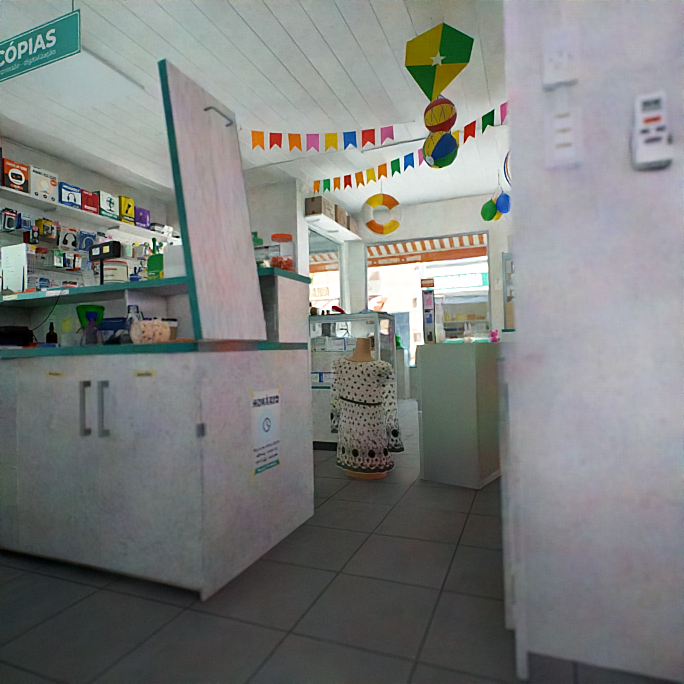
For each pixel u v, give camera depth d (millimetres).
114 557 1487
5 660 1129
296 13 2923
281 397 1836
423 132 4591
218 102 1656
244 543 1570
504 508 1086
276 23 3008
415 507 2129
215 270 1464
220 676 1053
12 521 1677
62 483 1581
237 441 1553
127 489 1470
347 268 7244
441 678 1028
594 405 966
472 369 2393
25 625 1274
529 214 1018
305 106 4042
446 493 2319
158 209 6342
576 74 959
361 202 6737
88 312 1784
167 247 2053
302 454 1987
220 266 1493
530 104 1020
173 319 1846
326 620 1259
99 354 1505
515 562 1024
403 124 4415
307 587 1437
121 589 1455
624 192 950
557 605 988
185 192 1393
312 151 4962
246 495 1591
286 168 5405
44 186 4595
